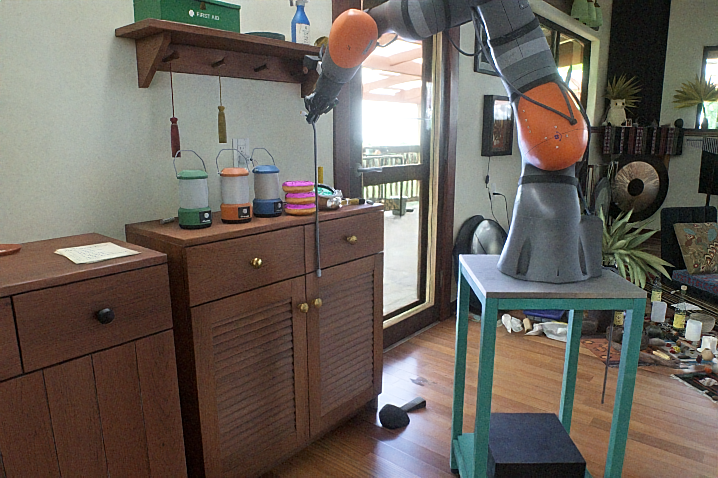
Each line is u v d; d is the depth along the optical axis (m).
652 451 1.775
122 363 1.113
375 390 2.027
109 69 1.393
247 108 1.774
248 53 1.723
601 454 1.766
